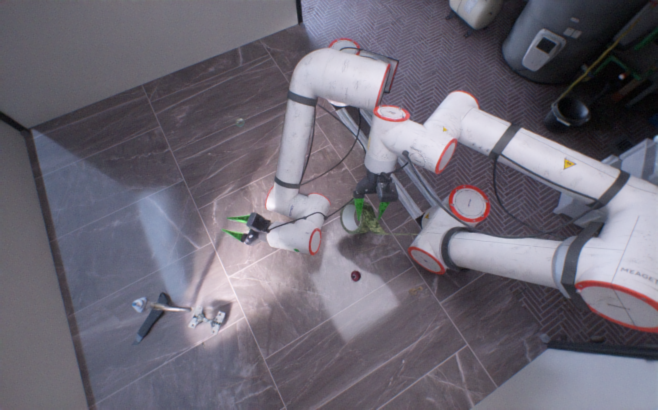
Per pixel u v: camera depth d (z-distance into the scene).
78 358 0.910
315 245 0.855
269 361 0.912
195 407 0.865
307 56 0.721
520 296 1.857
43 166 1.157
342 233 1.068
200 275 1.007
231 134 1.222
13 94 1.098
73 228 1.064
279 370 0.903
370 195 1.125
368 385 0.891
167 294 0.983
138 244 1.045
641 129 2.344
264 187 1.133
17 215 0.973
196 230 1.066
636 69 2.579
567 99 2.234
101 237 1.053
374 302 0.980
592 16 1.960
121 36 1.124
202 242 1.050
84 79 1.180
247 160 1.177
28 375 0.750
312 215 0.872
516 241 0.623
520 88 2.489
